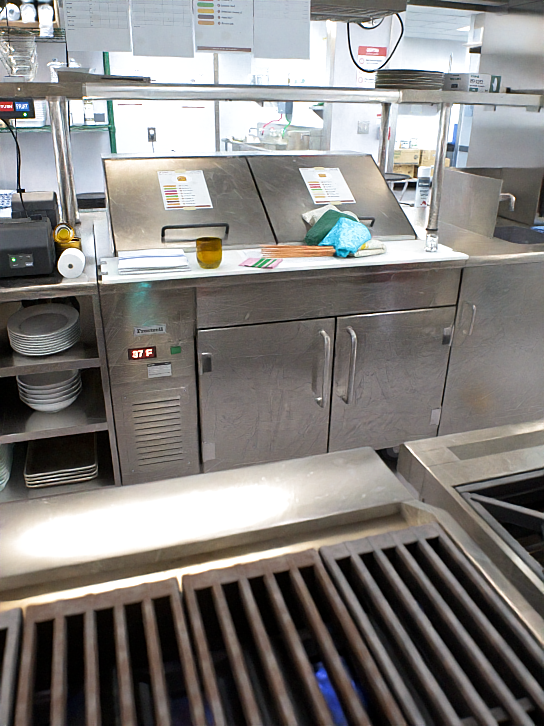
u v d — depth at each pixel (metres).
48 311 1.917
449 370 2.128
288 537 0.666
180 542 0.630
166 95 1.818
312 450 2.084
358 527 0.683
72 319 1.827
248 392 1.905
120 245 1.834
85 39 1.701
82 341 1.861
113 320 1.726
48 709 0.526
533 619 0.497
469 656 0.472
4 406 1.922
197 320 1.754
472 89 2.179
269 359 1.877
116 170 2.059
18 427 1.798
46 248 1.626
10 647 0.467
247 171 2.176
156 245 1.860
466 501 0.711
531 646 0.474
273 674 0.450
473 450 0.841
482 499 0.705
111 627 0.521
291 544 0.655
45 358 1.734
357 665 0.477
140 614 0.524
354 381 2.014
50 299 2.258
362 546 0.586
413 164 10.146
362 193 2.208
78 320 1.826
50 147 4.508
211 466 1.982
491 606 0.521
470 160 2.829
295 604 0.579
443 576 0.551
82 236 2.160
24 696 0.427
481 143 2.732
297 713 0.498
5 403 1.941
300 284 1.805
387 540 0.595
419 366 2.072
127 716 0.415
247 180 2.142
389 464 2.382
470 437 0.846
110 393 1.886
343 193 2.188
